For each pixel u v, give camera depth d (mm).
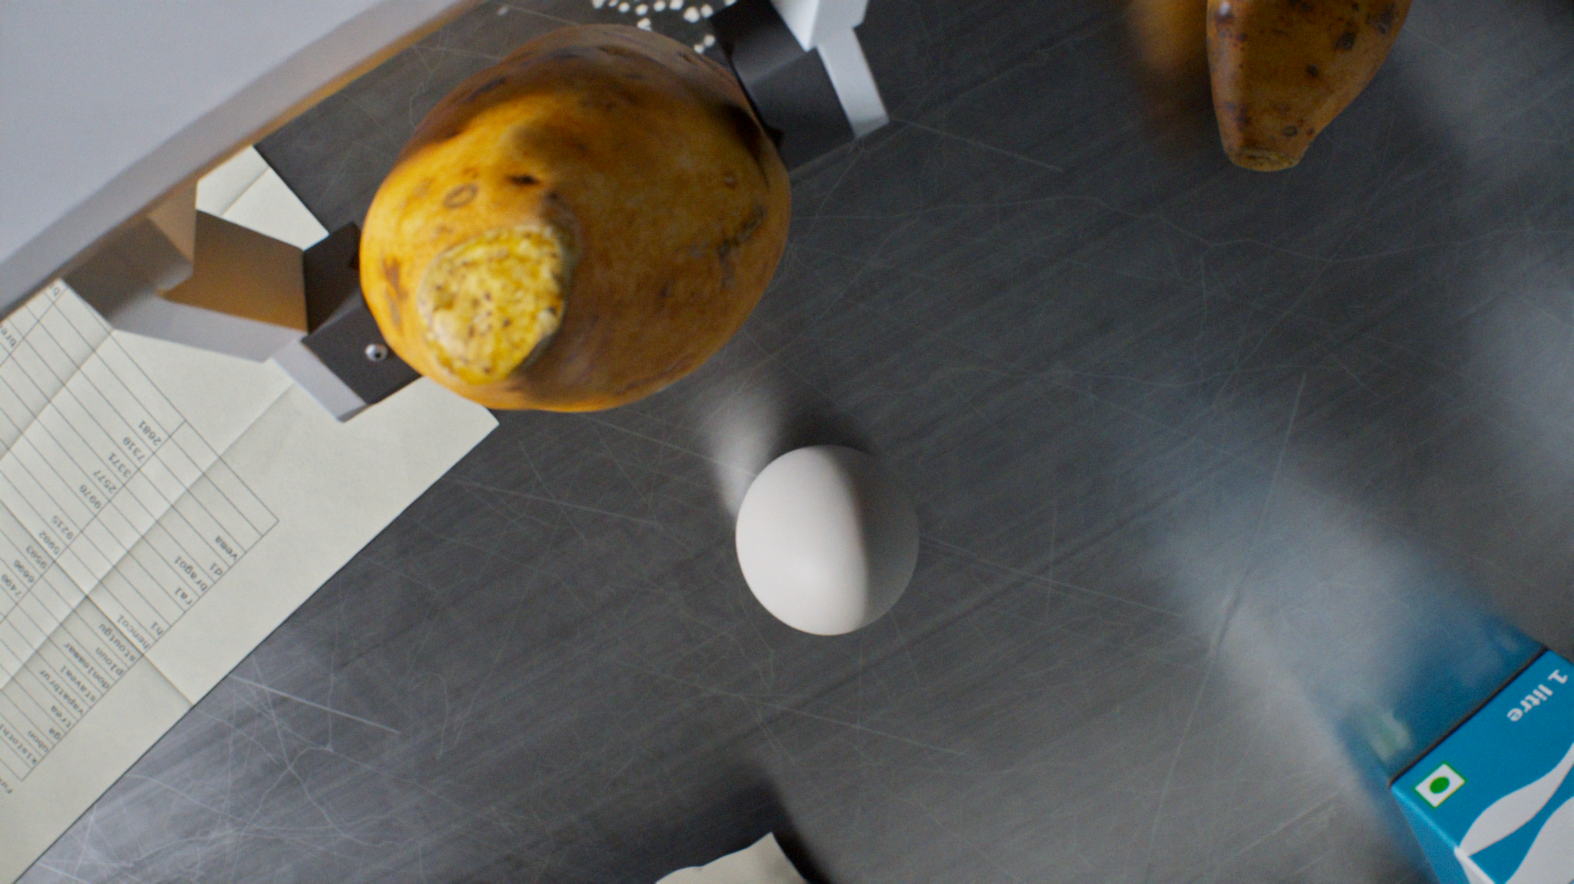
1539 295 311
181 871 321
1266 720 337
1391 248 304
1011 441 309
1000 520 314
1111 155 292
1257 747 339
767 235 150
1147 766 337
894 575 262
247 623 303
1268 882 353
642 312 131
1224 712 335
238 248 146
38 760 308
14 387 281
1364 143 296
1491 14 290
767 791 328
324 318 145
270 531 297
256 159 274
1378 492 322
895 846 336
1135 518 317
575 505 303
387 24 110
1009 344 302
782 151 149
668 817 328
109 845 317
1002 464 310
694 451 302
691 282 135
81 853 317
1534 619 339
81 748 308
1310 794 346
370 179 279
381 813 321
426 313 116
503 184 120
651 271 130
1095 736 333
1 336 278
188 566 298
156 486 292
